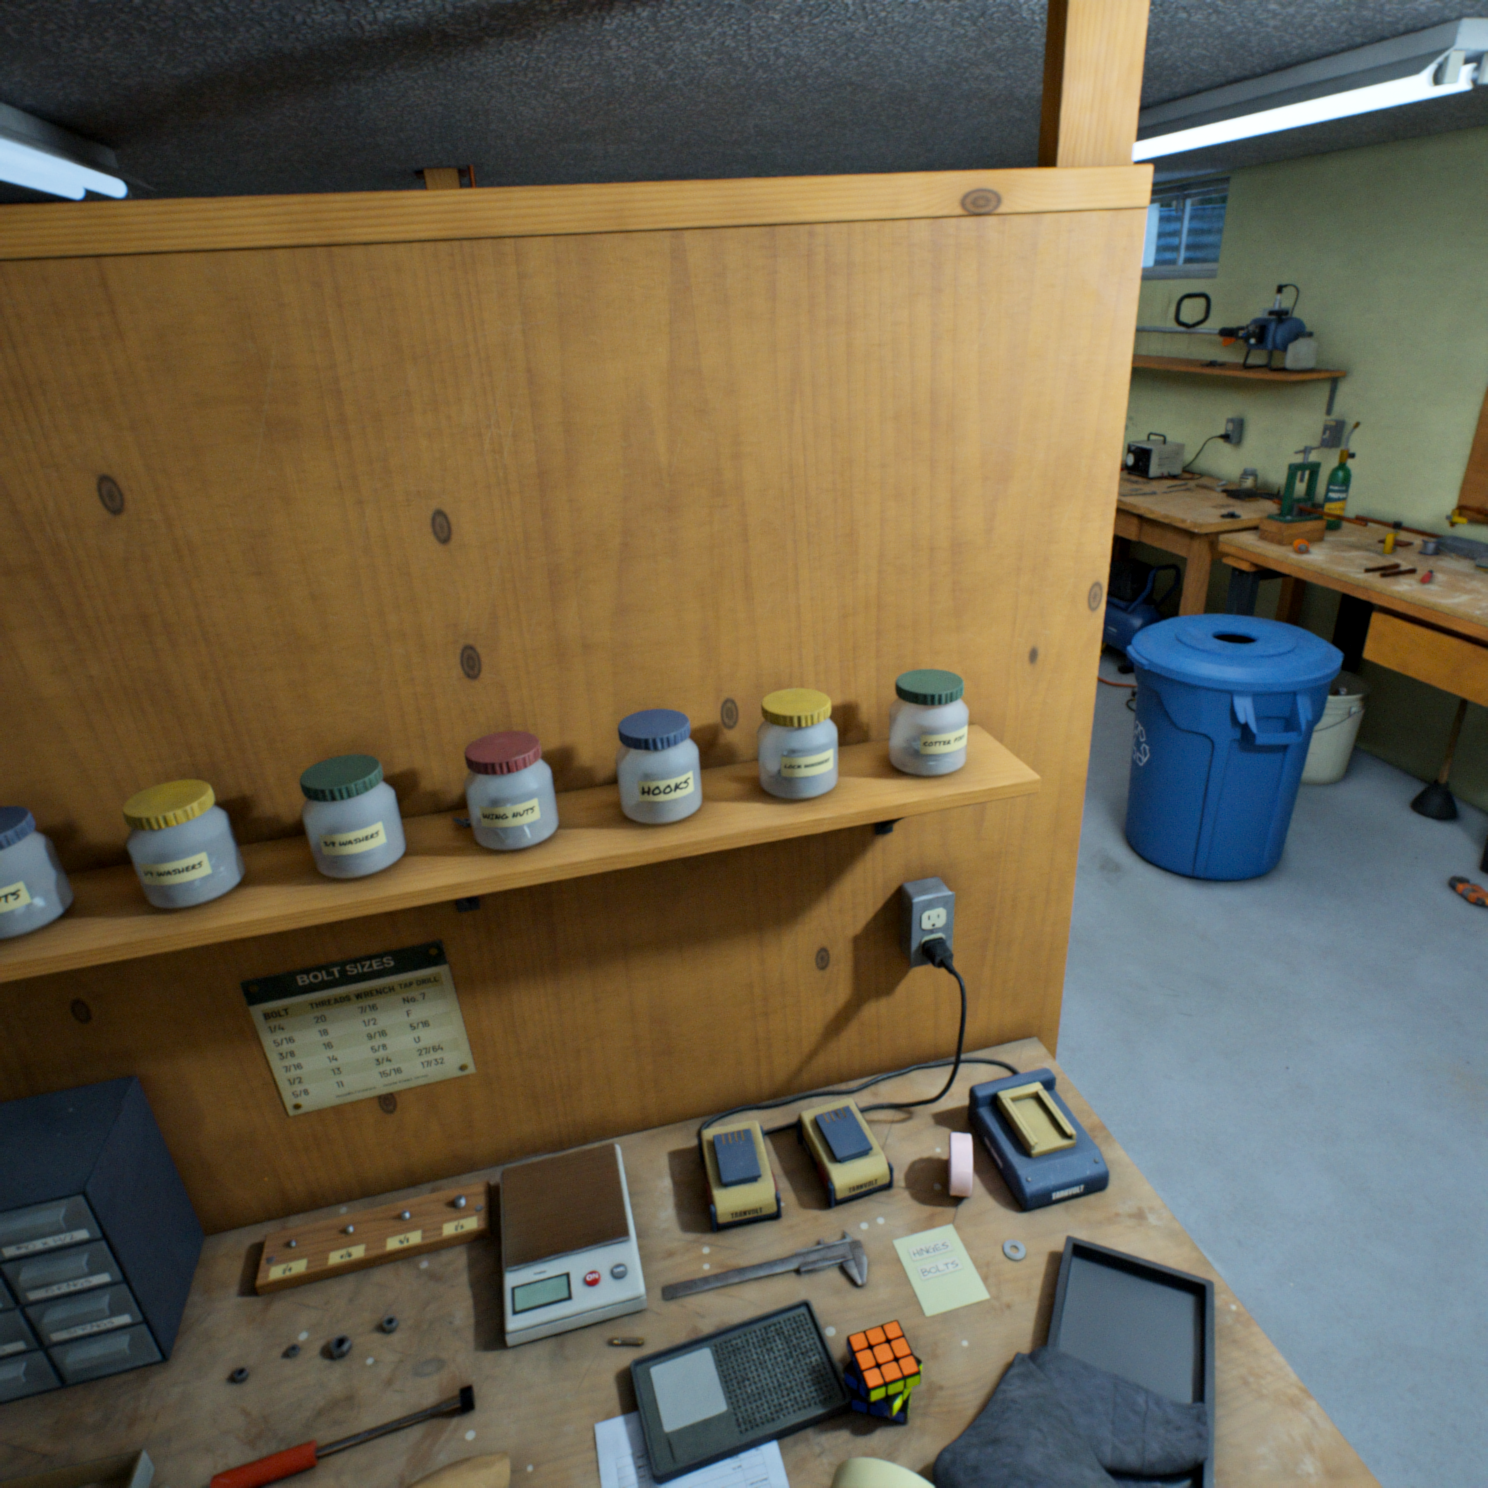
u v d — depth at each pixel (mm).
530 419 902
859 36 1460
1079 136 954
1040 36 1527
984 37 1512
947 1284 1066
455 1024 1147
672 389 923
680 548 987
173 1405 993
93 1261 981
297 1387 1003
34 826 867
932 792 1015
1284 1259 1919
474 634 969
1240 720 2756
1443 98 2428
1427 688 3537
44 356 789
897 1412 932
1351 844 3244
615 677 1025
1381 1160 2115
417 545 921
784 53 1540
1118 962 2761
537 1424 957
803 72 1688
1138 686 3110
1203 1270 1066
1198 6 1402
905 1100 1308
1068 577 1116
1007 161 3261
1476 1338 1761
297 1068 1116
